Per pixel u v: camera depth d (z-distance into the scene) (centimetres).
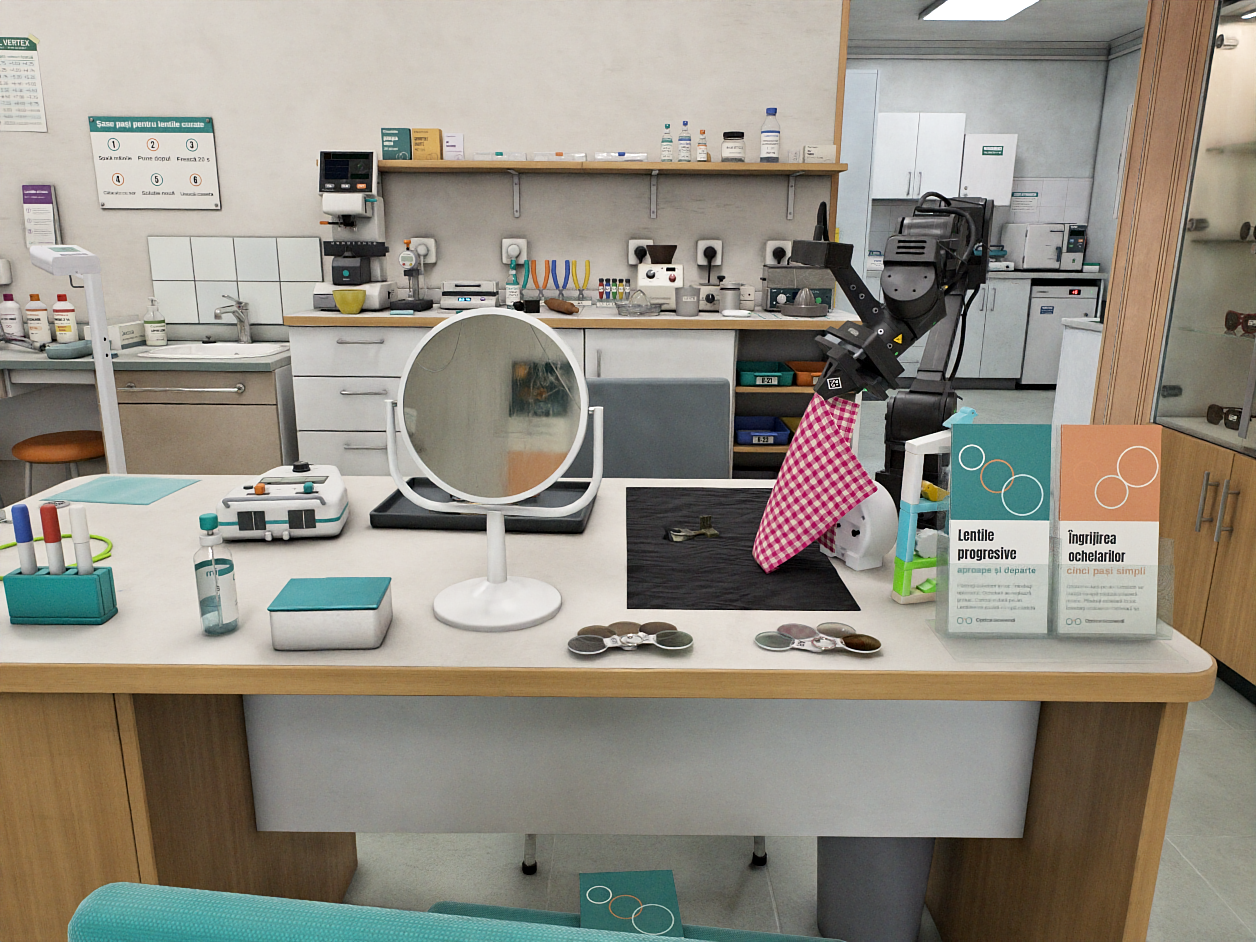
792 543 107.3
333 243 292.9
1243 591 223.3
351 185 284.0
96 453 295.3
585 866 167.8
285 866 131.3
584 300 321.2
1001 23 637.6
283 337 325.0
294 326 272.0
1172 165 319.3
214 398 278.3
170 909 39.5
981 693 85.3
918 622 95.8
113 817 93.0
